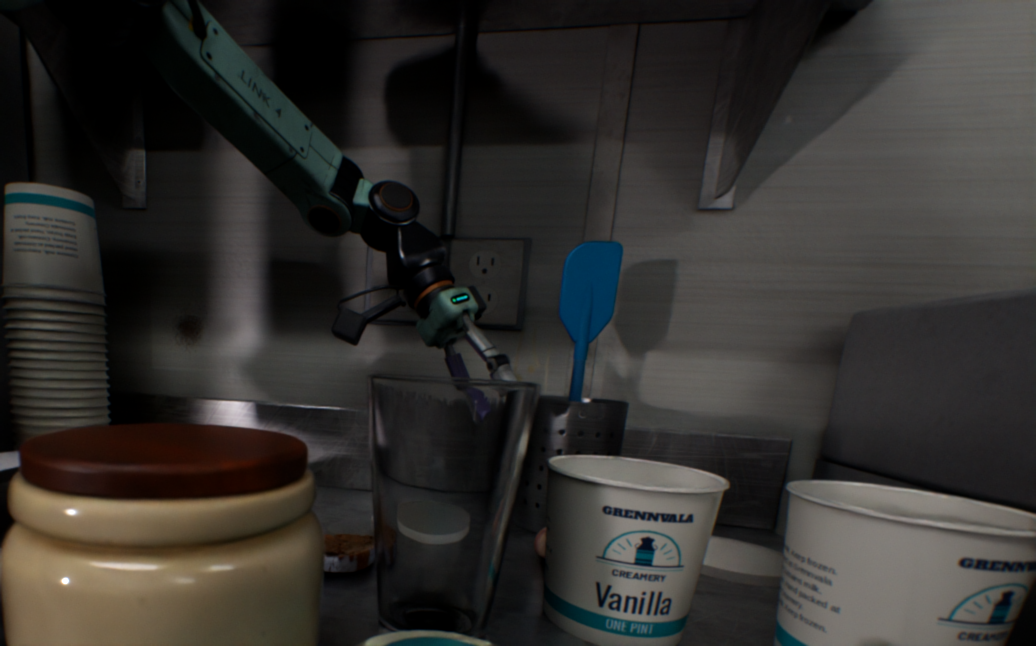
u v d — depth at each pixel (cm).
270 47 61.8
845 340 56.2
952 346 41.8
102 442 19.4
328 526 51.1
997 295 38.7
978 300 40.0
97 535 15.9
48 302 55.1
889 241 54.0
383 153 61.5
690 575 30.3
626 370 60.7
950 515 29.8
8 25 63.8
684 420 60.5
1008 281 52.7
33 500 16.6
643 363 60.3
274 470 18.3
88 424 59.0
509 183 59.6
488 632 32.4
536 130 58.2
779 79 45.0
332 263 64.8
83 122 57.8
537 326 61.7
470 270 60.7
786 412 58.4
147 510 16.0
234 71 38.4
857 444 50.9
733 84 53.6
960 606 24.3
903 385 46.2
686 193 56.6
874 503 32.1
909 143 52.3
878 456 48.2
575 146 57.7
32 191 53.3
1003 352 37.7
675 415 60.6
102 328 60.3
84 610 15.9
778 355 57.6
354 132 61.7
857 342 52.1
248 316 67.9
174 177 66.6
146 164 66.9
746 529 57.6
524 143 58.6
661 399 60.6
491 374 44.5
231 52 38.3
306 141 43.9
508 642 31.3
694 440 57.6
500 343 62.8
